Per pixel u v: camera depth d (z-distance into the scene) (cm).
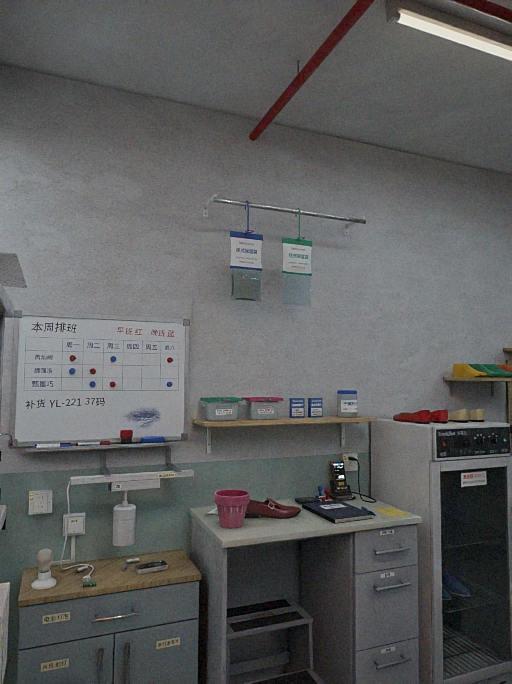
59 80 214.5
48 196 210.2
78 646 176.9
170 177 230.6
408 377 275.2
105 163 219.9
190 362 229.2
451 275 291.1
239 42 191.3
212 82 217.5
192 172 234.8
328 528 195.4
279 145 253.2
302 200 256.4
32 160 208.6
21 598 171.8
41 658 172.3
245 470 236.1
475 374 264.9
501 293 305.3
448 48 193.8
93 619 175.8
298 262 233.4
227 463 232.9
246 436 237.4
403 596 208.1
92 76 213.9
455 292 291.5
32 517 200.7
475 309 296.6
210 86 220.5
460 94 225.1
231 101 232.4
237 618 213.8
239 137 245.0
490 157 288.8
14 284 203.3
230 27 183.1
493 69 206.7
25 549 199.1
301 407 238.9
